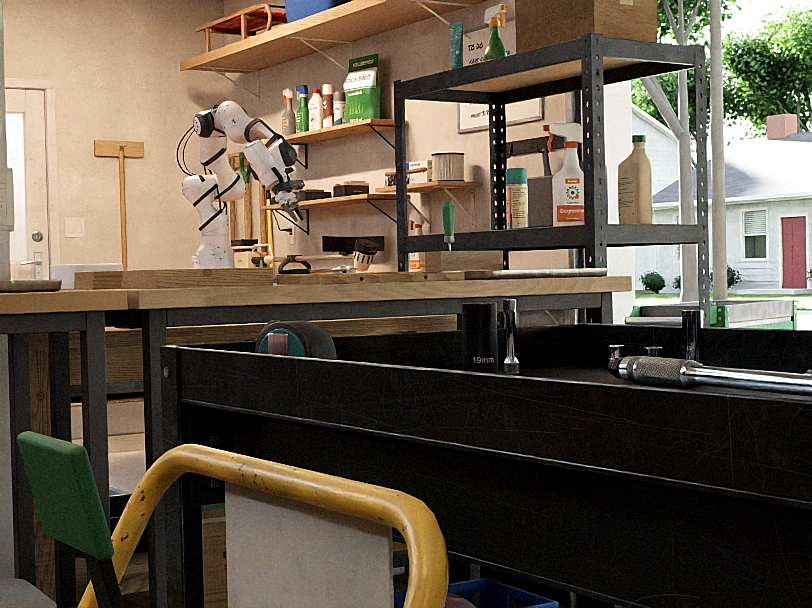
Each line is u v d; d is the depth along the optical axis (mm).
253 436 1130
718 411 634
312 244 7321
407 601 624
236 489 857
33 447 587
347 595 743
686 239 3467
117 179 7785
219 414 1170
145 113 7877
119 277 2700
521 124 5752
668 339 1357
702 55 3491
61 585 2938
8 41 7428
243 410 1059
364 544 726
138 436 7740
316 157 7253
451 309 2847
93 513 551
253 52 7158
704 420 641
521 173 3920
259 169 4803
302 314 2647
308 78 7299
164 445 1188
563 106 5516
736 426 624
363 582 728
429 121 6336
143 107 7870
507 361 1327
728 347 1289
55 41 7575
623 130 5390
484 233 3673
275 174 4790
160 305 2446
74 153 7641
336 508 716
